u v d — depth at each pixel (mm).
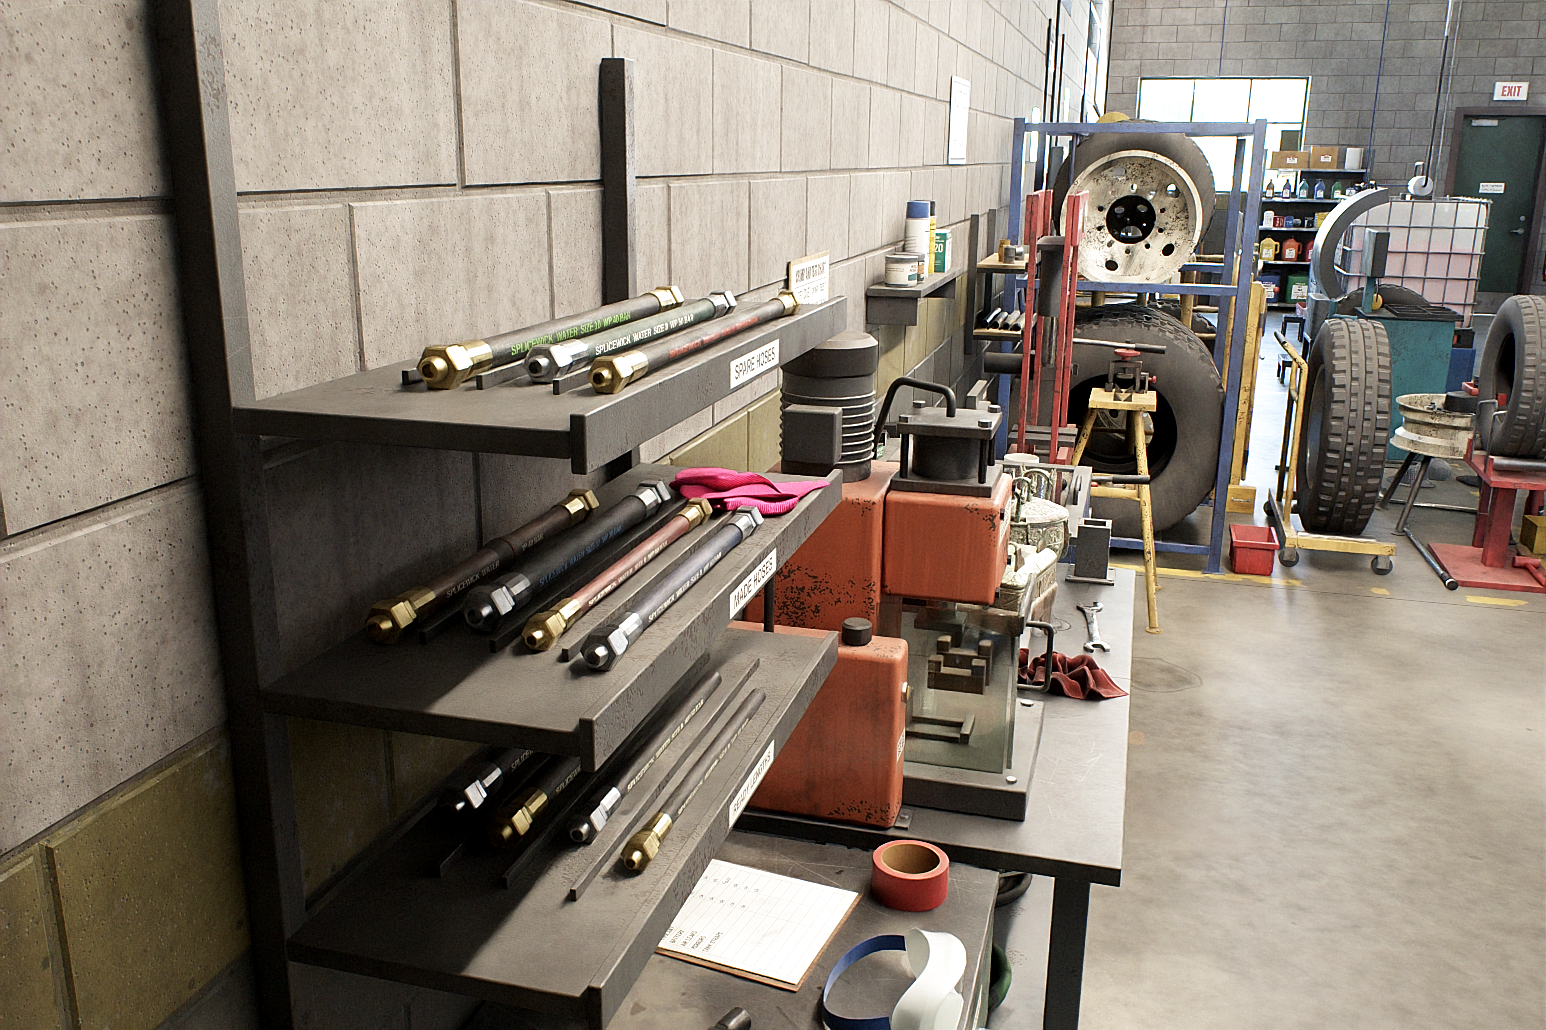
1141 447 5227
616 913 1103
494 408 947
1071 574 3017
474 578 1214
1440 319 7896
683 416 1057
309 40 1051
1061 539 2743
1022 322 5189
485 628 1123
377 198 1169
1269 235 16233
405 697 990
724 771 1358
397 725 975
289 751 1045
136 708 927
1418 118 15605
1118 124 5624
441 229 1272
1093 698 2349
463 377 1029
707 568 1261
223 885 1035
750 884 1730
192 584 972
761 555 1323
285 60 1025
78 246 841
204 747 1004
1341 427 5837
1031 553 2586
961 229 4819
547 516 1378
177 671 964
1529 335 5532
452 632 1124
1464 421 6407
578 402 973
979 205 5268
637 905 1115
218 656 1007
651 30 1760
